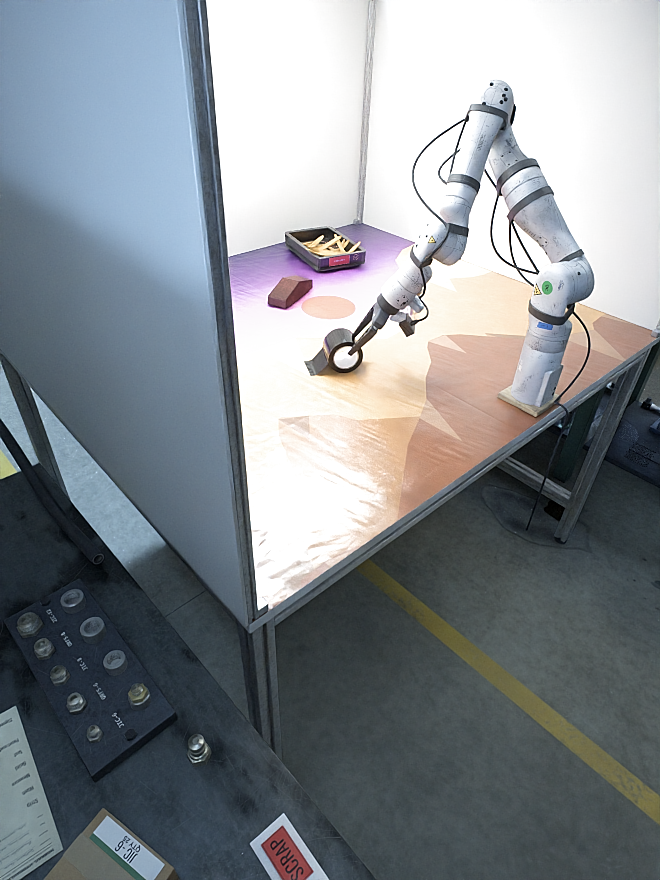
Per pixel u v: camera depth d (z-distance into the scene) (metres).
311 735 1.641
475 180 1.215
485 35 1.728
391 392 1.400
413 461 1.196
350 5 1.915
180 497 0.853
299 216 2.197
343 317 1.713
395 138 2.122
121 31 0.464
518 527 2.310
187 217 0.506
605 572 2.146
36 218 0.828
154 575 2.066
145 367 0.740
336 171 2.214
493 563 2.162
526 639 1.911
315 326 1.662
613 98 1.544
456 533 2.277
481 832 1.465
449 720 1.688
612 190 1.639
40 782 0.710
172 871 0.603
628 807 1.522
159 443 0.824
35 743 0.749
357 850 1.425
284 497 1.099
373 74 2.081
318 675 1.786
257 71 1.806
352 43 1.990
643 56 1.457
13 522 1.051
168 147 0.482
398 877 1.384
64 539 1.023
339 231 2.325
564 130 1.670
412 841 1.444
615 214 1.659
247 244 2.096
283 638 1.883
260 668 0.994
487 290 1.907
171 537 0.984
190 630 1.895
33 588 0.939
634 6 1.429
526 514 2.374
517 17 1.641
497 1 1.664
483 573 2.123
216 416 0.634
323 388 1.404
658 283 1.647
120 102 0.512
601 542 2.265
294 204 2.154
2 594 0.928
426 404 1.364
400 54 1.967
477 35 1.746
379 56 2.032
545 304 1.210
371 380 1.441
